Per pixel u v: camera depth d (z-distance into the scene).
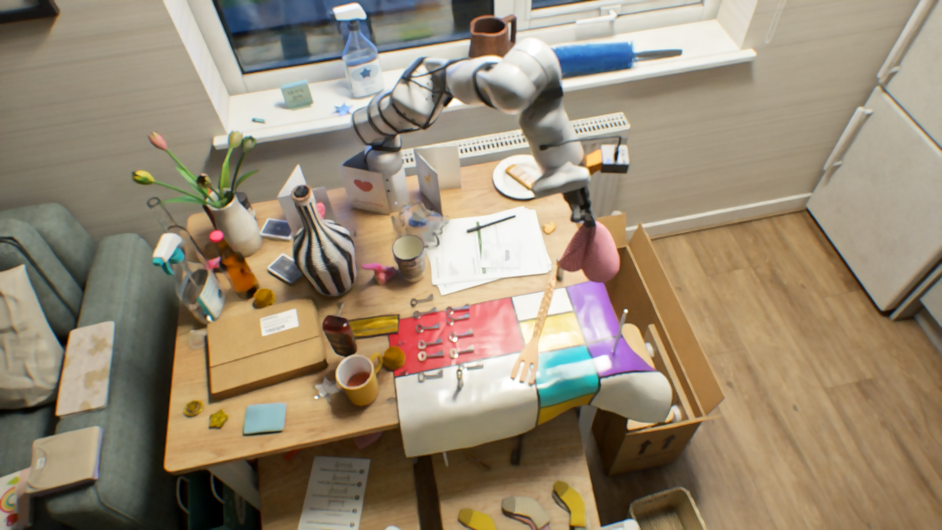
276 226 1.676
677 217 2.514
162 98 1.607
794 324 2.296
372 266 1.513
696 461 2.008
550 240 1.631
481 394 1.373
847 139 2.268
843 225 2.375
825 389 2.140
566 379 1.384
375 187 1.623
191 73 1.568
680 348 1.811
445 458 1.511
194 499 1.766
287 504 1.532
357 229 1.678
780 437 2.045
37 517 1.552
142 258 1.872
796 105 2.131
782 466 1.989
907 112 1.984
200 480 1.844
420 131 1.875
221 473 1.463
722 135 2.175
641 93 1.939
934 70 1.856
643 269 1.988
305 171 1.906
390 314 1.507
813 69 2.011
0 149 1.627
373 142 1.483
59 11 1.374
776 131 2.218
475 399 1.367
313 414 1.364
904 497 1.919
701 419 1.598
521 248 1.611
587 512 1.486
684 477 1.979
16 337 1.586
